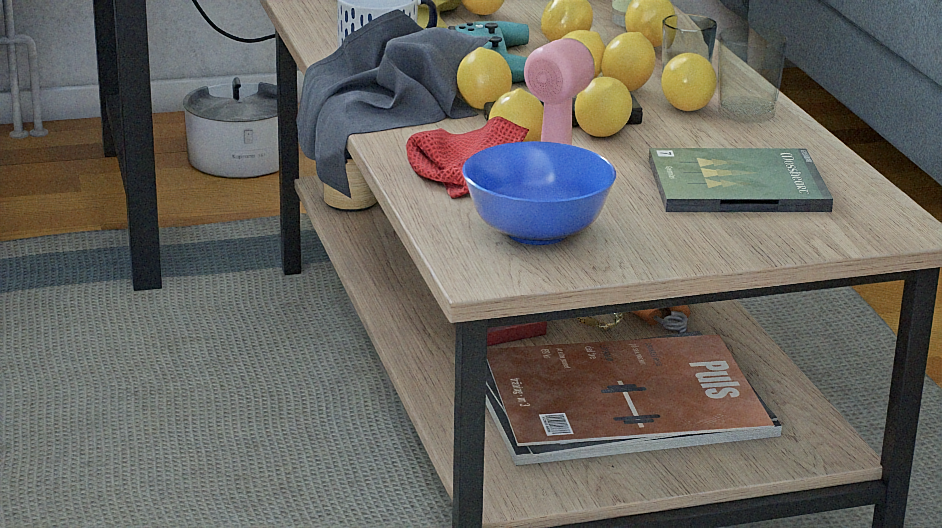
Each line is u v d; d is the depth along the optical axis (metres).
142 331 2.546
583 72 1.894
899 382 1.928
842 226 1.882
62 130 3.211
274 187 3.008
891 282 2.737
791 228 1.875
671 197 1.902
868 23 2.817
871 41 2.839
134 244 2.624
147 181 2.589
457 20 2.447
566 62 1.877
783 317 2.619
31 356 2.477
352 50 2.223
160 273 2.653
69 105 3.248
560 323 2.266
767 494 1.956
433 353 2.192
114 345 2.509
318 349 2.509
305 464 2.247
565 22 2.320
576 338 2.232
